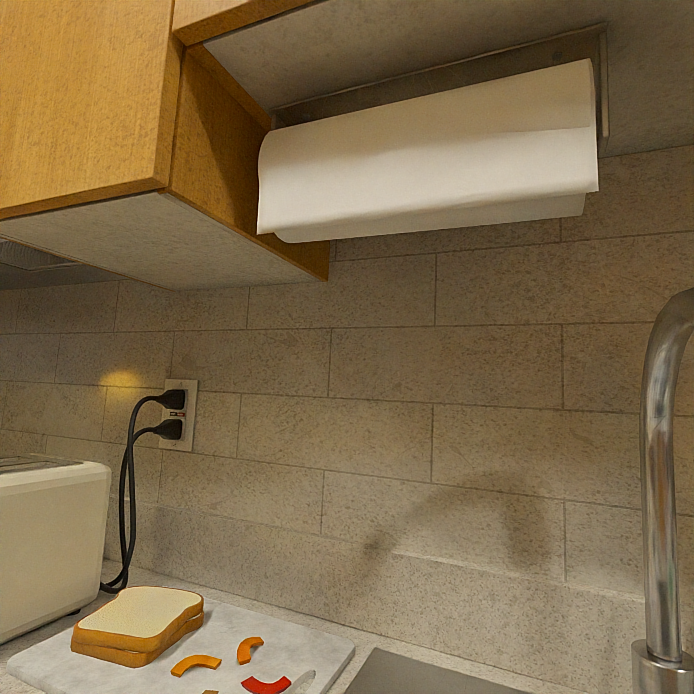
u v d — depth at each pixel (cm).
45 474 51.2
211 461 68.9
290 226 39.0
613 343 49.2
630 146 49.8
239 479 66.4
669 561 36.8
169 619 48.6
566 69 32.1
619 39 35.5
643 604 44.0
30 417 88.0
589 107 30.6
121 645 44.8
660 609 36.6
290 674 44.2
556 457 49.9
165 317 77.0
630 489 46.8
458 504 53.5
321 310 64.7
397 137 36.0
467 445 54.0
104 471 57.5
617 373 48.7
